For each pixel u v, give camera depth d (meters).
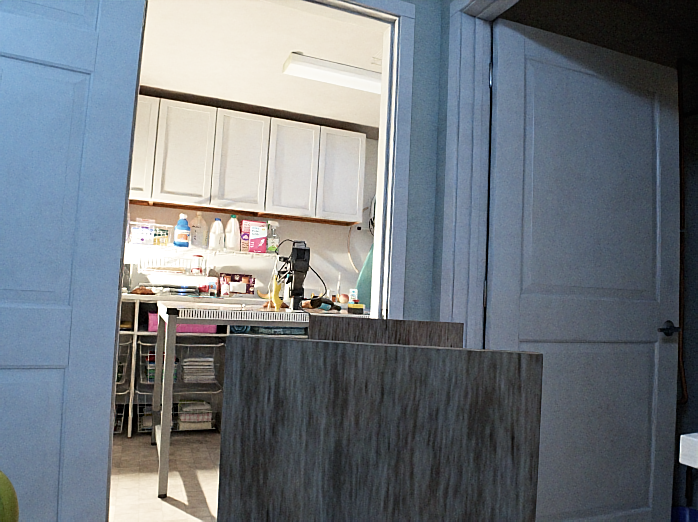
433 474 0.527
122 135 1.377
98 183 1.343
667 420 1.907
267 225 4.203
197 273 3.727
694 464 0.482
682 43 2.414
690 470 2.190
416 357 0.536
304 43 2.859
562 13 2.099
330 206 4.077
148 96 3.566
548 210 1.764
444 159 1.773
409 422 0.532
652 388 1.897
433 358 0.535
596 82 1.868
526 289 1.725
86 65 1.332
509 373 0.527
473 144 1.706
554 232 1.768
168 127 3.618
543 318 1.734
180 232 3.666
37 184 1.270
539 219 1.750
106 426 1.335
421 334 1.110
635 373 1.864
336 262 4.425
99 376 1.330
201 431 3.494
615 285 1.849
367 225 4.553
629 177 1.895
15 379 1.234
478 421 0.526
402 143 1.758
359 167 4.181
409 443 0.531
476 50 1.726
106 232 1.350
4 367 1.221
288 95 3.655
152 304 3.815
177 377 3.595
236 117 3.807
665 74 1.985
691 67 2.433
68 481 1.282
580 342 1.789
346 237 4.471
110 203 1.357
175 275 3.907
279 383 0.547
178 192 3.630
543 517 1.710
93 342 1.326
